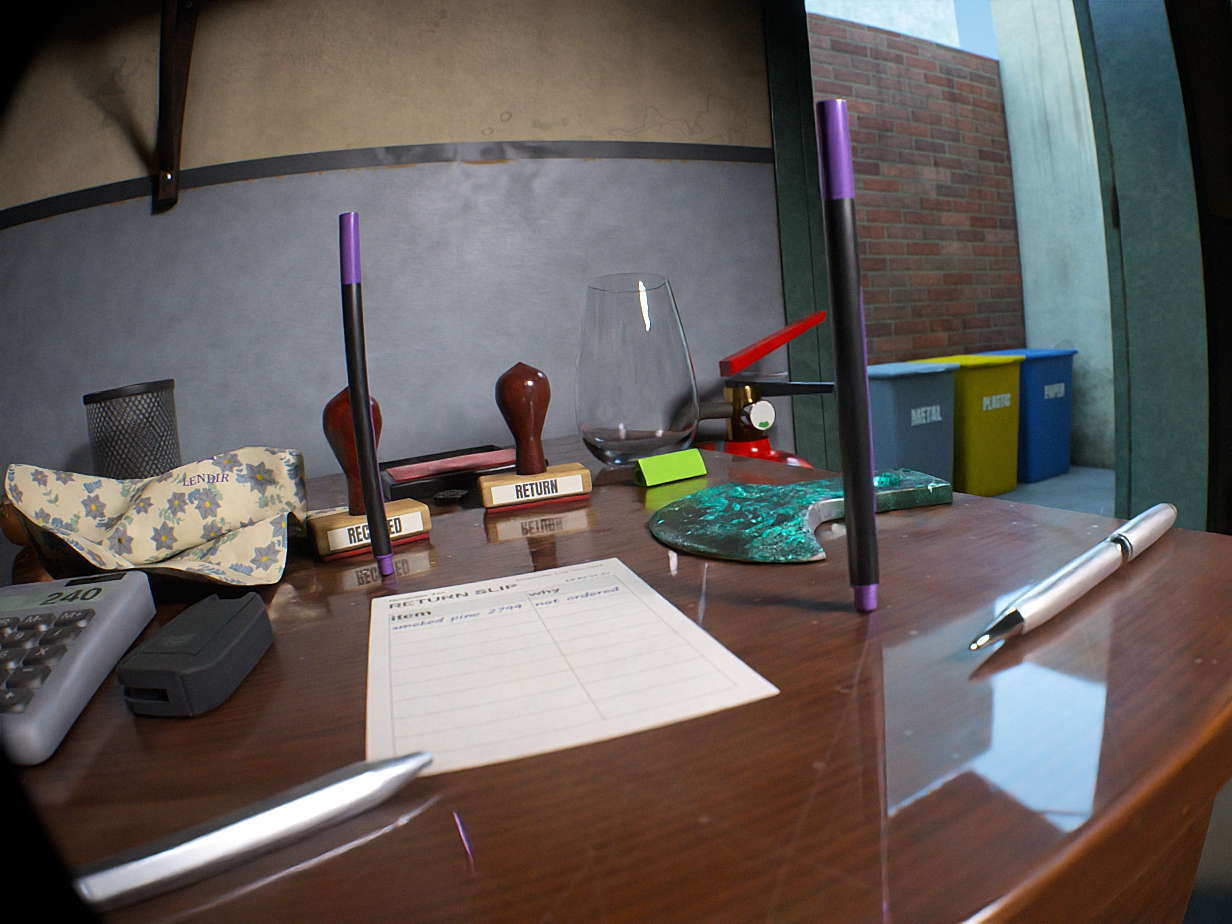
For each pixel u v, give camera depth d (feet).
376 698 0.581
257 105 1.661
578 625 0.763
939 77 11.807
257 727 0.504
